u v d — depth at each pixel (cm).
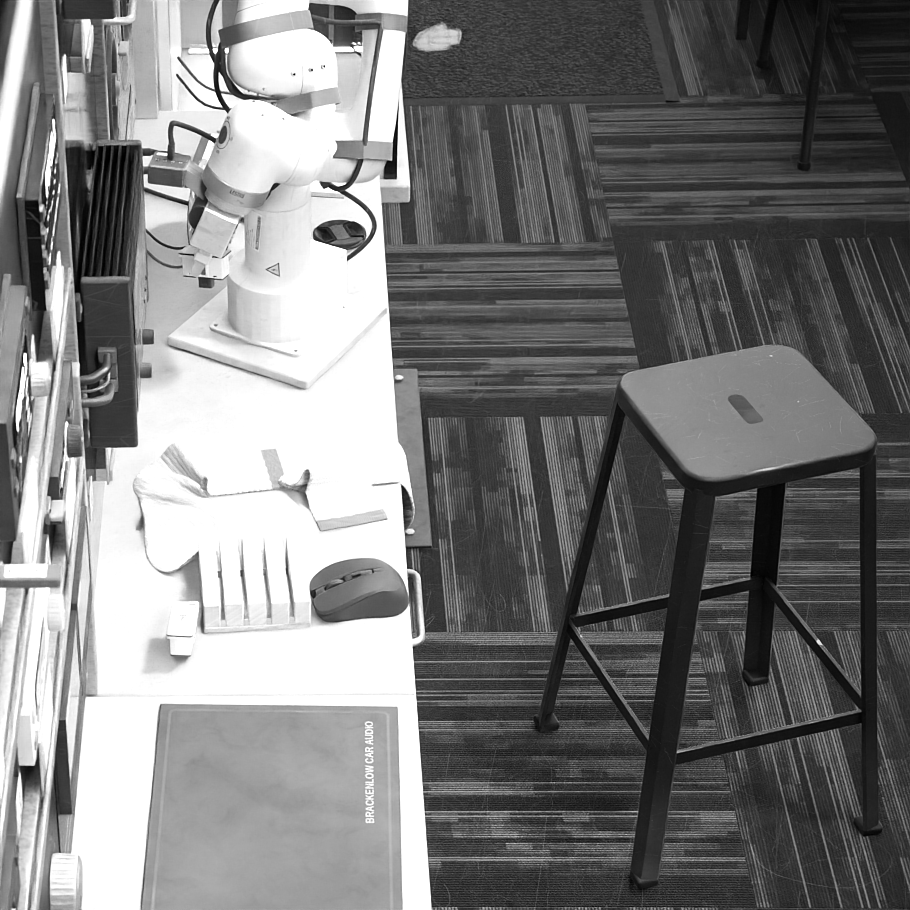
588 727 393.4
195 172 291.9
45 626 199.7
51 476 212.0
